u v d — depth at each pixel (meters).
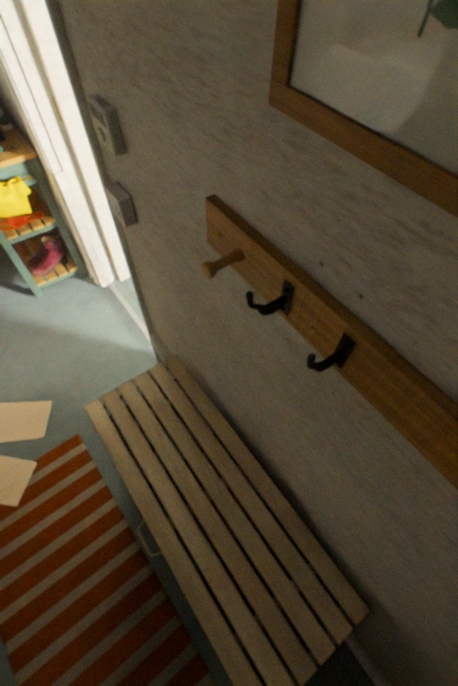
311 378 0.589
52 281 2.277
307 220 0.408
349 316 0.419
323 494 0.821
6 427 1.798
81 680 1.285
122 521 1.576
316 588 0.894
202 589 0.887
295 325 0.510
